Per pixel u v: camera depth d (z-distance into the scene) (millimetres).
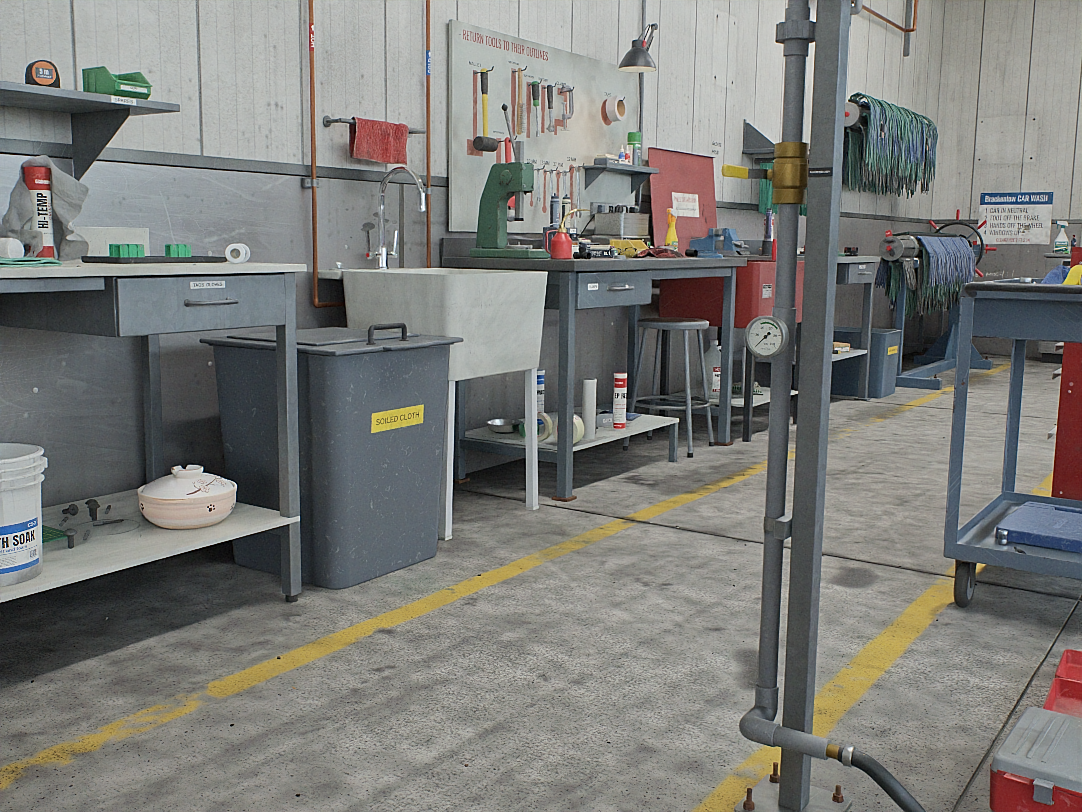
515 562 3282
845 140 7636
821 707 2282
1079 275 2717
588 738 2126
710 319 5334
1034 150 9420
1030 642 2673
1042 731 1943
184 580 3070
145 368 3129
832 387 7040
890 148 7653
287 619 2767
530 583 3083
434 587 3037
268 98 3464
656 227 5475
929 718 2236
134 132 3078
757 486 4353
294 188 3589
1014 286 2622
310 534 3013
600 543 3501
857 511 3965
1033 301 2771
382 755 2045
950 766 2031
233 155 3371
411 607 2869
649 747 2091
